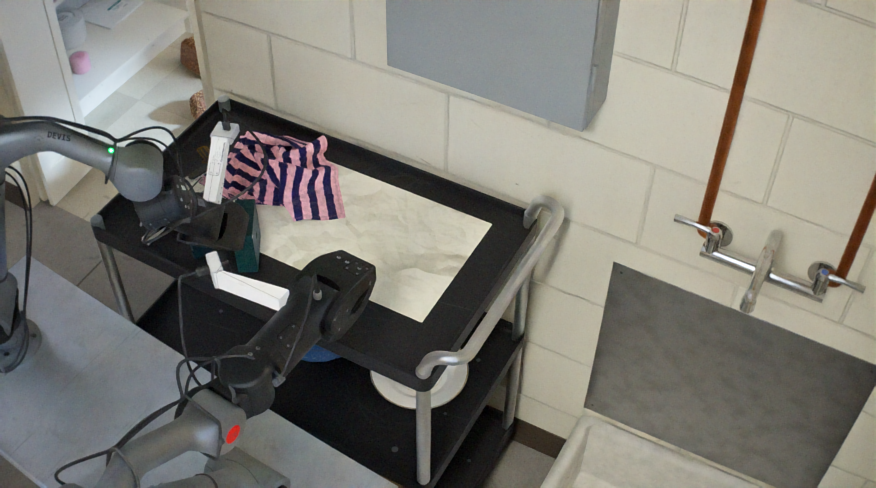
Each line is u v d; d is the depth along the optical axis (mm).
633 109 1705
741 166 1668
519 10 1556
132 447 1102
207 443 1192
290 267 1840
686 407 2144
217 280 1361
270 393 1279
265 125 2111
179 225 1513
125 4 3713
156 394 1611
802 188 1632
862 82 1447
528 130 1856
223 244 1655
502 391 2446
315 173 1967
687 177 1742
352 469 1525
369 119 2046
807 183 1620
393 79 1938
